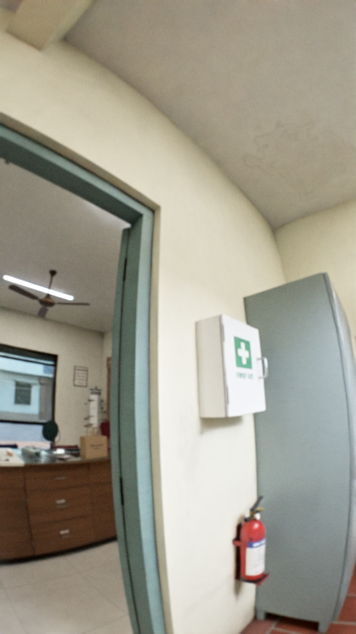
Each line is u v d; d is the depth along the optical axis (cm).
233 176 179.6
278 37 73.9
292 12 57.5
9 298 365.3
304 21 61.1
